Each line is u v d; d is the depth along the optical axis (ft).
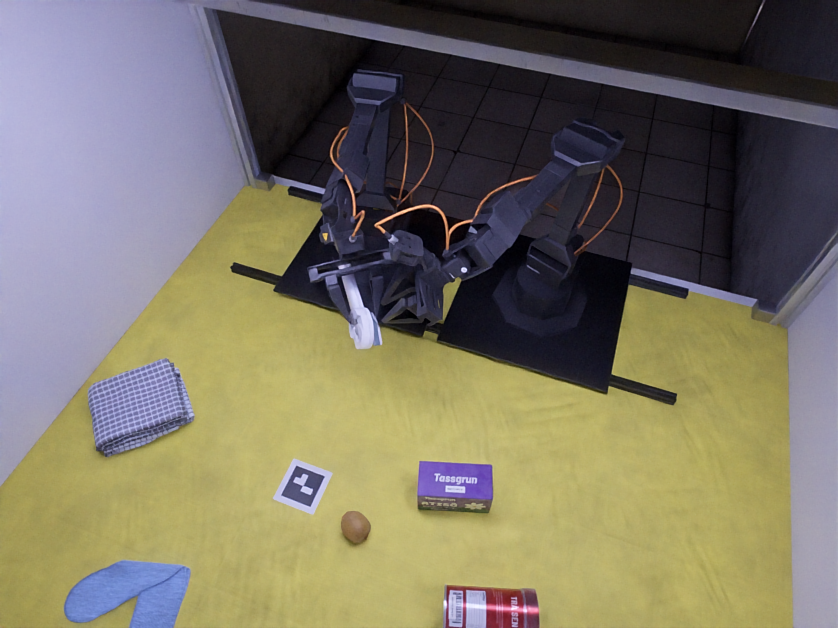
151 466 3.796
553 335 4.298
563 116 10.224
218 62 4.408
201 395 4.108
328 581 3.372
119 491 3.697
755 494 3.665
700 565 3.415
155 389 3.919
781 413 4.002
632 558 3.440
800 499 3.531
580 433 3.920
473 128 10.029
